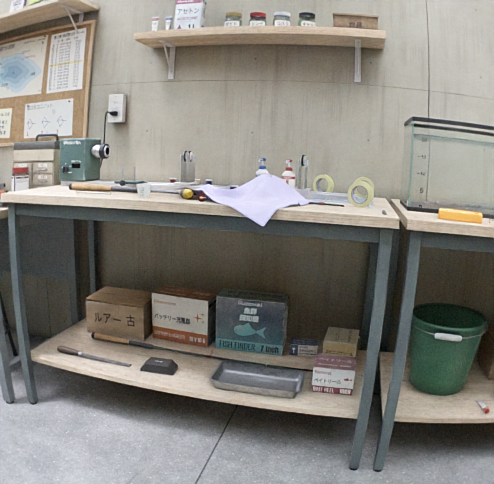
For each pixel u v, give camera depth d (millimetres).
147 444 1432
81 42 1900
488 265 1716
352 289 1849
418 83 1663
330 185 1644
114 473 1250
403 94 1683
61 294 2143
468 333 1353
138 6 1835
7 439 1303
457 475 1247
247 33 1594
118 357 1641
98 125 1961
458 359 1379
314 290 1882
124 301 1818
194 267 1972
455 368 1389
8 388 1523
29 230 2067
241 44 1778
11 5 1818
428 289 1784
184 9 1683
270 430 1572
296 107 1778
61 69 1941
